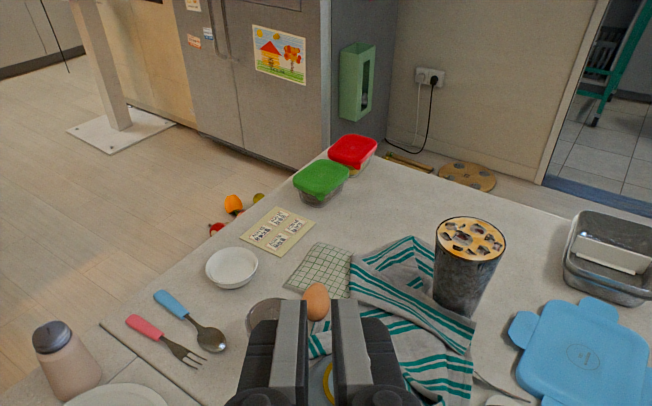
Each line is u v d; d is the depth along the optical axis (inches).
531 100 87.82
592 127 114.30
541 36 81.21
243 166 102.42
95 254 80.26
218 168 101.87
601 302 26.55
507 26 83.57
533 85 86.21
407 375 22.22
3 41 138.96
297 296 27.96
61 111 125.70
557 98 84.95
